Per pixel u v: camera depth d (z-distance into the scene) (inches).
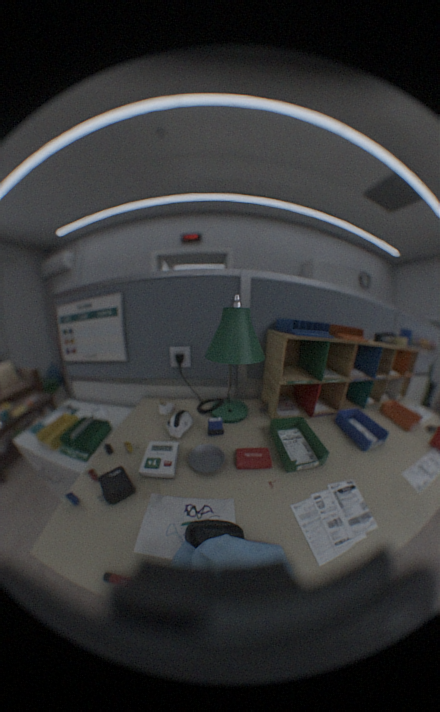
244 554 5.44
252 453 14.20
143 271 71.51
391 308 23.70
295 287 21.79
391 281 81.56
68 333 19.23
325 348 17.39
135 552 4.68
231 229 68.52
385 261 76.26
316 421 19.80
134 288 19.80
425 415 16.23
